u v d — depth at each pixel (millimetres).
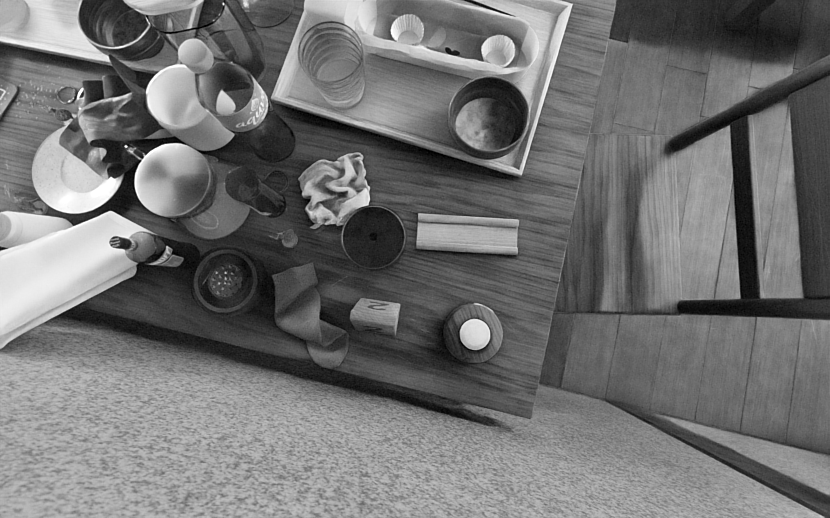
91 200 647
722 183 1376
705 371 1307
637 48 1433
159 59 680
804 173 669
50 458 275
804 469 934
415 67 677
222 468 316
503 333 633
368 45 606
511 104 633
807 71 664
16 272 504
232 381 545
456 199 658
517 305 638
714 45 1433
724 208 1366
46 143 655
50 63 687
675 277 922
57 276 517
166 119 622
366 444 438
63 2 693
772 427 1286
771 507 570
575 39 688
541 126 671
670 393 1299
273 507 281
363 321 566
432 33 679
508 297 640
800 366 1308
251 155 667
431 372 627
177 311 639
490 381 625
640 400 1297
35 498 234
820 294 638
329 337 624
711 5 1450
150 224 655
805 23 1441
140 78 683
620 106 1409
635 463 628
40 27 688
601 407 1130
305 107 654
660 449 772
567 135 669
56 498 238
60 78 683
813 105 660
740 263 777
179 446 335
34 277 509
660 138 959
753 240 753
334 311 638
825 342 1316
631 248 929
